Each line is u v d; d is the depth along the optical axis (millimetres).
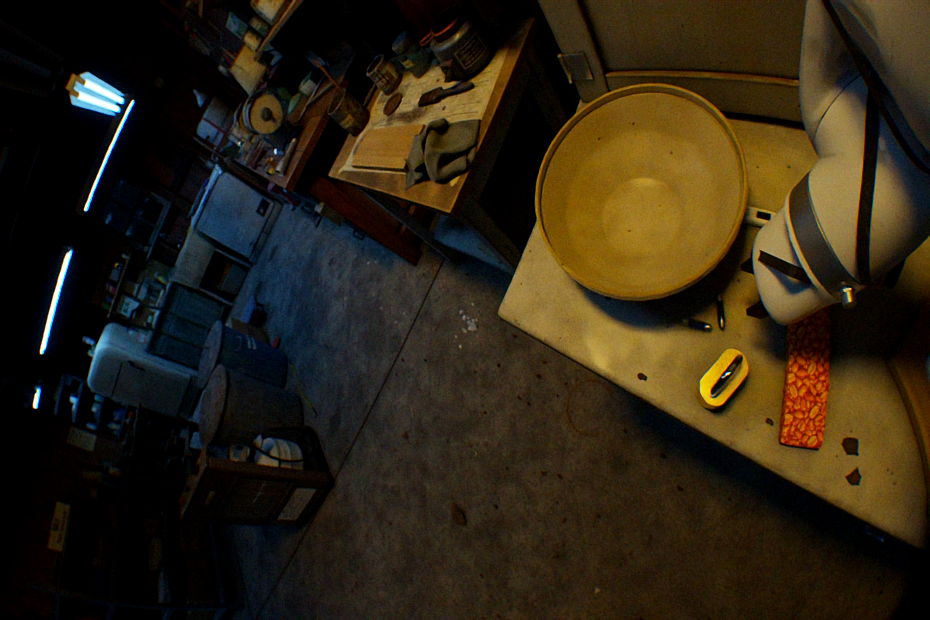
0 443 2306
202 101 2456
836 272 89
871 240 63
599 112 350
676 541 568
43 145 2542
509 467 1037
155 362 3511
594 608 629
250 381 1919
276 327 2861
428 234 1456
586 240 354
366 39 1247
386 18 1194
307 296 2643
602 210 368
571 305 363
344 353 1998
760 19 171
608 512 744
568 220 370
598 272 319
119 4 2589
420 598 1010
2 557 909
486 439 1147
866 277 67
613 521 721
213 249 3760
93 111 3102
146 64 3362
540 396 1069
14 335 2634
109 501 1960
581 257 339
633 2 264
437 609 946
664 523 615
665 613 487
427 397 1429
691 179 279
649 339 282
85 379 3336
